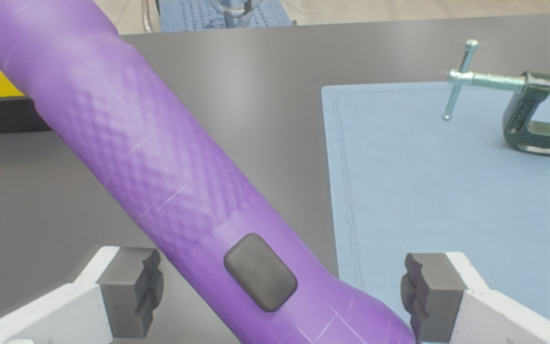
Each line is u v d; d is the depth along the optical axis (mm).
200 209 85
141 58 95
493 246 195
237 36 352
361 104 276
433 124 259
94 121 84
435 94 280
